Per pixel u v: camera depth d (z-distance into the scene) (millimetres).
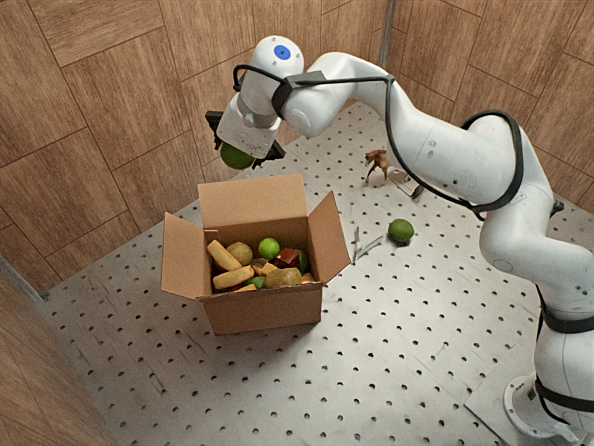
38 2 761
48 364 820
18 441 460
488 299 1125
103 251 1209
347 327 1083
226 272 1177
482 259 1198
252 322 1047
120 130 1021
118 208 1155
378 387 994
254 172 1411
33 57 807
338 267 931
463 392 985
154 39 945
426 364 1025
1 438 428
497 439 925
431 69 1437
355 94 700
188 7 954
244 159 878
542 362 652
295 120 637
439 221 1280
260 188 1083
